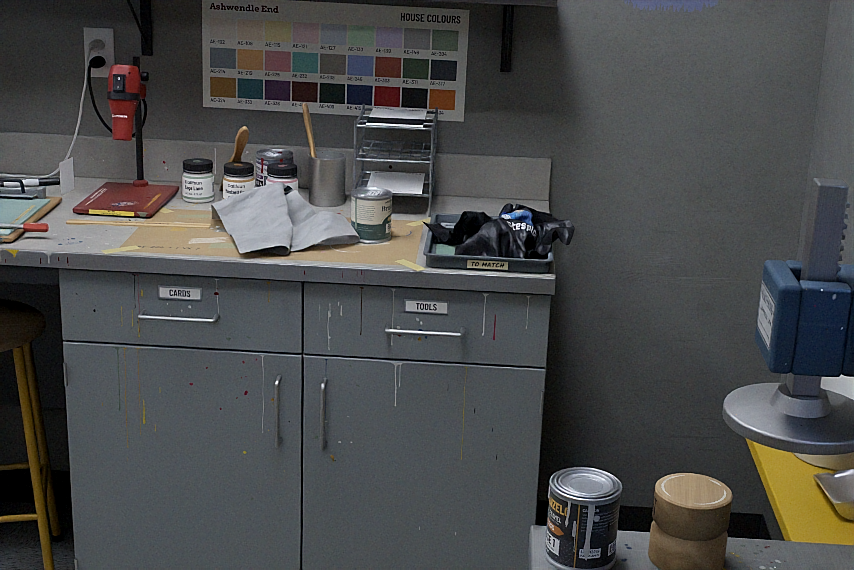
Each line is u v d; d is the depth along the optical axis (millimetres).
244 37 3092
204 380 2735
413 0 2796
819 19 2999
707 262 3196
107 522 2856
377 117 2986
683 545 1572
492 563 2829
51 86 3160
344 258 2664
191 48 3109
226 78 3125
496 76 3086
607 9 3021
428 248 2650
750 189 3133
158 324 2702
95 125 3183
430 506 2795
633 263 3209
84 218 2872
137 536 2862
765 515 3369
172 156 3175
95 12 3097
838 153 2840
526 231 2665
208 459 2792
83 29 3111
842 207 1251
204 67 3120
